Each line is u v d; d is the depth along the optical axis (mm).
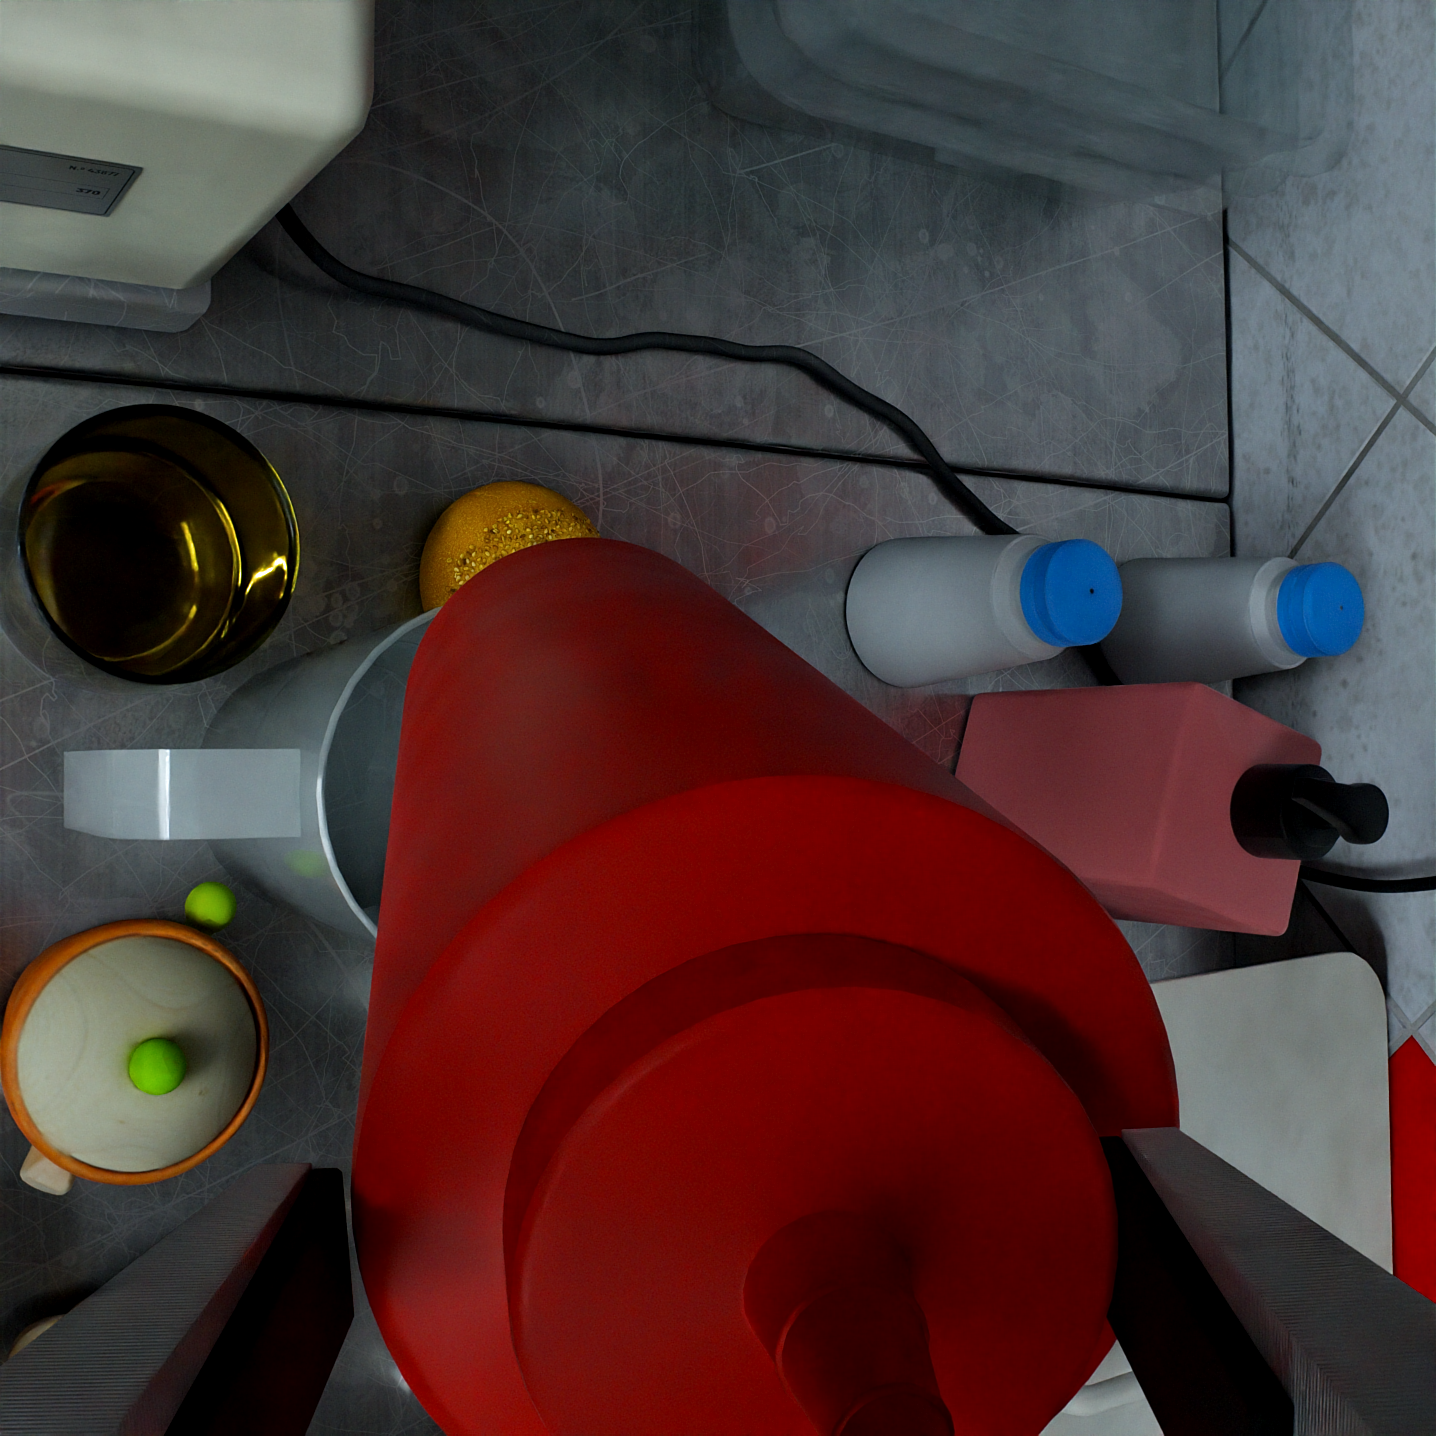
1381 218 756
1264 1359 78
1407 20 743
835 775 102
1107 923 107
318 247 540
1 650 503
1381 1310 76
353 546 564
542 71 605
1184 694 599
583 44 614
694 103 639
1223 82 837
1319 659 787
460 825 121
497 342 593
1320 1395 70
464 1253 102
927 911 103
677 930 100
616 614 170
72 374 520
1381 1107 684
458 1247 102
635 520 622
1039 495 728
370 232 569
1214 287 792
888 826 102
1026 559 601
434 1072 100
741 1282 94
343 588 561
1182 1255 88
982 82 718
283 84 354
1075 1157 96
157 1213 523
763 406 653
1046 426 732
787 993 92
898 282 690
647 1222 92
